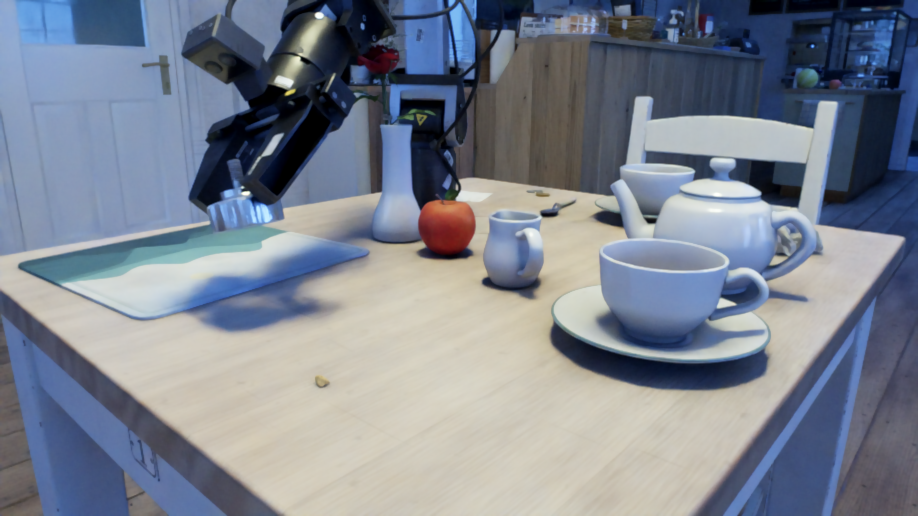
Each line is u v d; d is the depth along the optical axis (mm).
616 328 449
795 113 5155
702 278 389
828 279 587
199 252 653
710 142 1193
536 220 541
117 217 2974
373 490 280
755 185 5922
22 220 2679
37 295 528
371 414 344
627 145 2884
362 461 301
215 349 425
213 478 304
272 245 683
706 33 3760
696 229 520
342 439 319
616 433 327
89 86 2777
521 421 338
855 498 1441
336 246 680
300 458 303
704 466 298
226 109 3281
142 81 2942
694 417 342
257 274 580
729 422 337
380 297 530
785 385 379
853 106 4872
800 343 441
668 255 464
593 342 393
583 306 471
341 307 506
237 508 292
